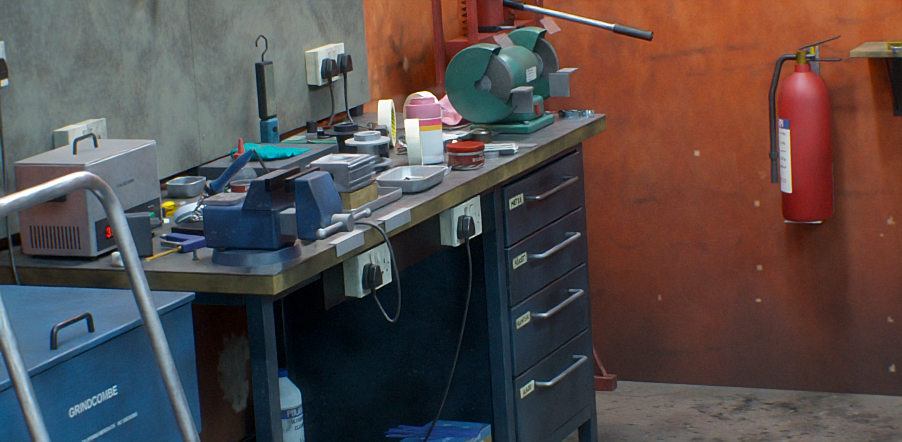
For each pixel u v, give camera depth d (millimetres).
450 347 5781
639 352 6970
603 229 6937
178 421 3423
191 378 4459
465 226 5302
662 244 6874
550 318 5929
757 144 6700
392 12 6579
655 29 6752
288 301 5929
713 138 6748
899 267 6610
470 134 5802
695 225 6822
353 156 5087
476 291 5723
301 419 5834
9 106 4854
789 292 6751
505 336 5689
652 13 6746
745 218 6758
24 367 3124
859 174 6602
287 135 6035
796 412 6590
